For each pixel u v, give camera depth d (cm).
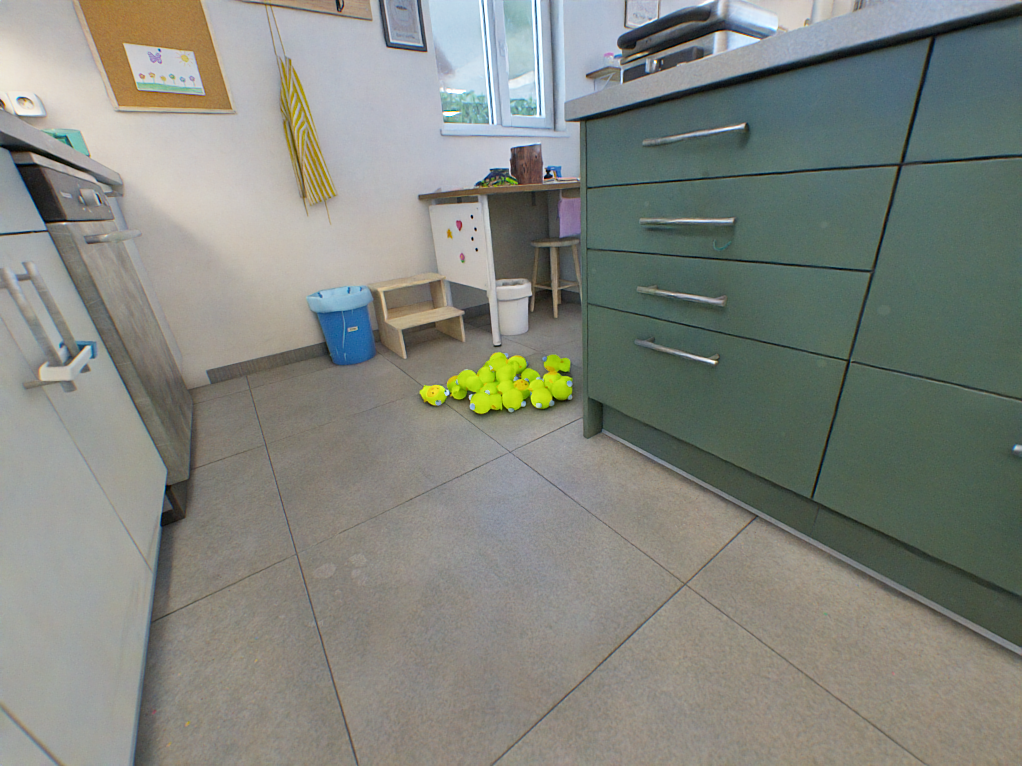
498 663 68.7
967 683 60.9
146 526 76.2
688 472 108.1
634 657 68.1
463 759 57.1
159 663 72.4
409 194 223.6
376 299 215.2
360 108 198.4
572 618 75.1
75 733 40.1
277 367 208.1
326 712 63.6
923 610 71.6
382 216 218.6
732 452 88.3
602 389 116.3
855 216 60.1
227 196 178.1
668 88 73.7
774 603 74.9
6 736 32.6
